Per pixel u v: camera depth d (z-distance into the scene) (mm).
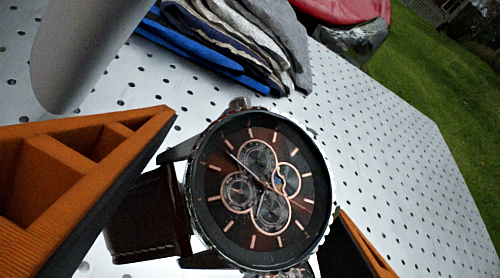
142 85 258
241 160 74
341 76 534
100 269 157
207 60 312
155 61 286
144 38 298
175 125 252
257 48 342
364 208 330
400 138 513
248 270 63
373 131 466
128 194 70
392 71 3827
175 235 63
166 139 237
